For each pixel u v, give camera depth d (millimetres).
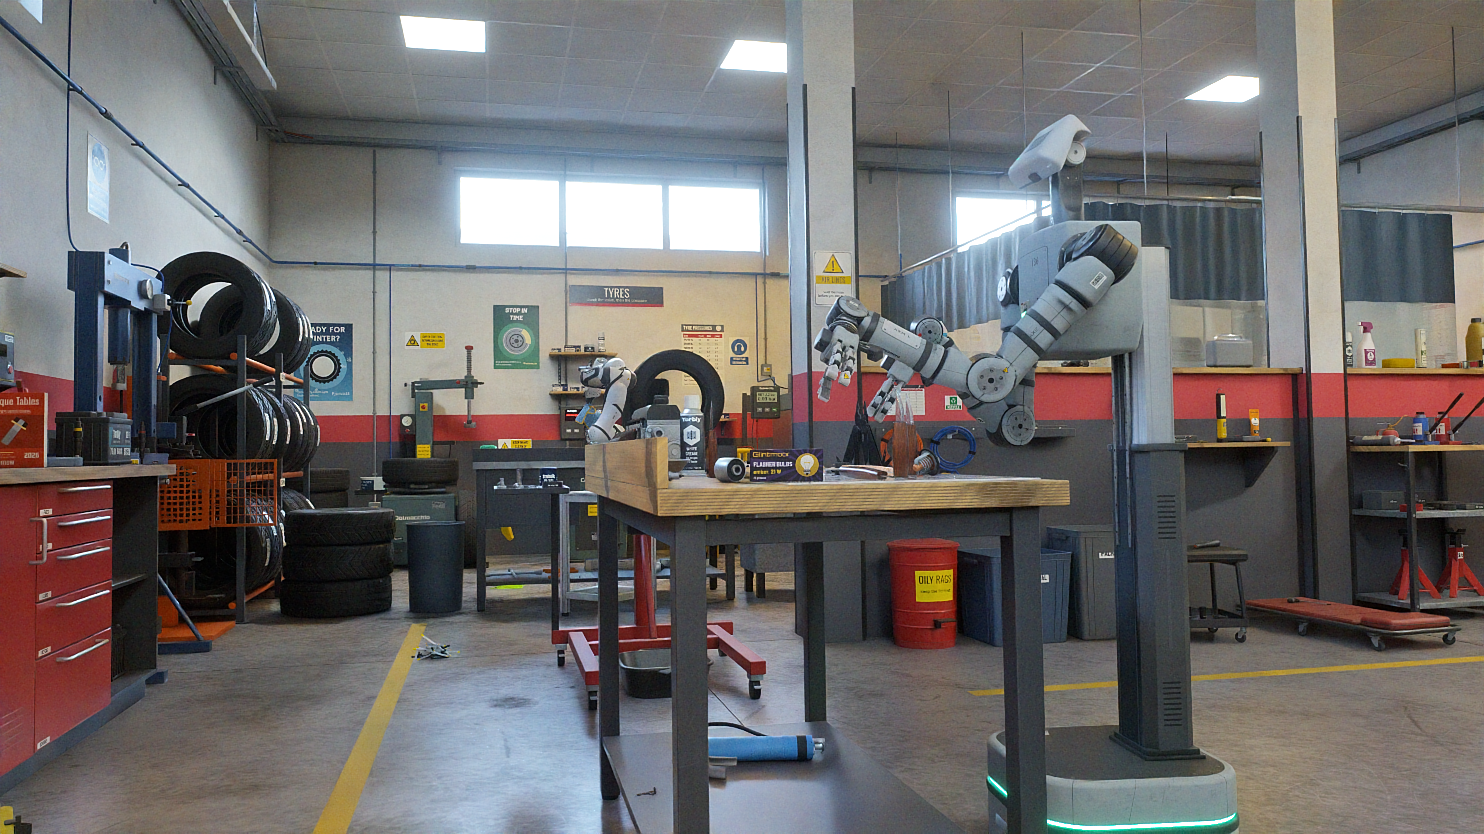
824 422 5118
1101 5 7411
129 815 2748
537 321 9963
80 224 5133
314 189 9583
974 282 8614
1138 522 2259
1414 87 9214
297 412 7279
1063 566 4997
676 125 9987
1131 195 7231
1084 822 2066
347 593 6113
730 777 2440
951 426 5280
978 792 2835
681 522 1661
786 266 10518
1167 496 2245
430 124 9829
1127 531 2303
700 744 1653
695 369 6826
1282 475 5752
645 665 4285
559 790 2903
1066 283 2073
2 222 4313
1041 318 2096
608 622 2830
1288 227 5858
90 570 3416
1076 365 5525
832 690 4069
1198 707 3723
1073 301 2077
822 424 5115
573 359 10023
